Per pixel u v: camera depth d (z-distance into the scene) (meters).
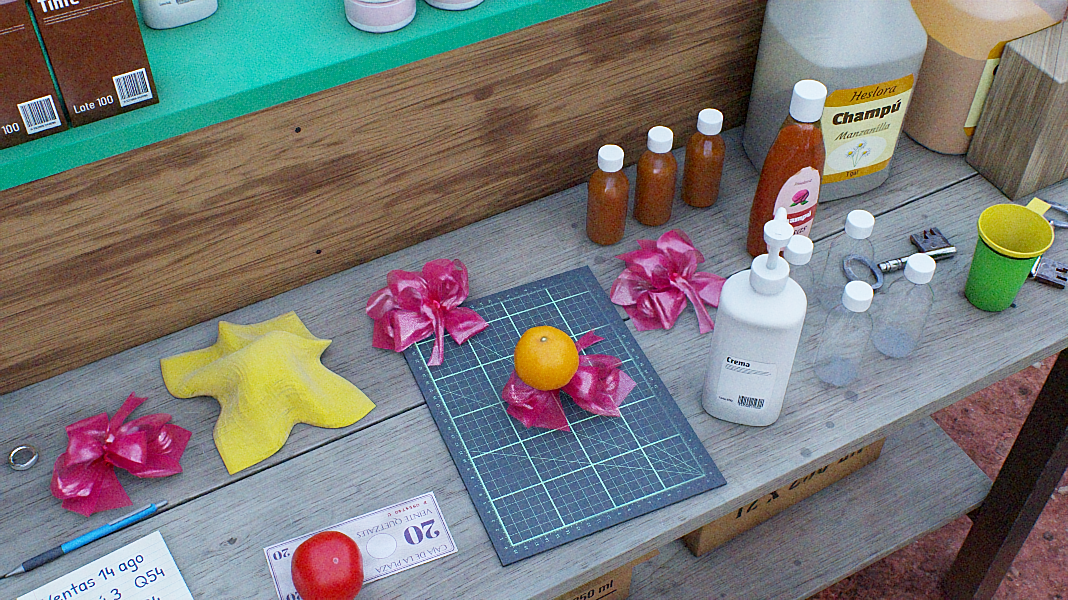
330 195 1.208
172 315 1.212
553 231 1.332
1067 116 1.299
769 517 1.714
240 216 1.170
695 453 1.130
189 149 1.089
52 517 1.083
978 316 1.252
